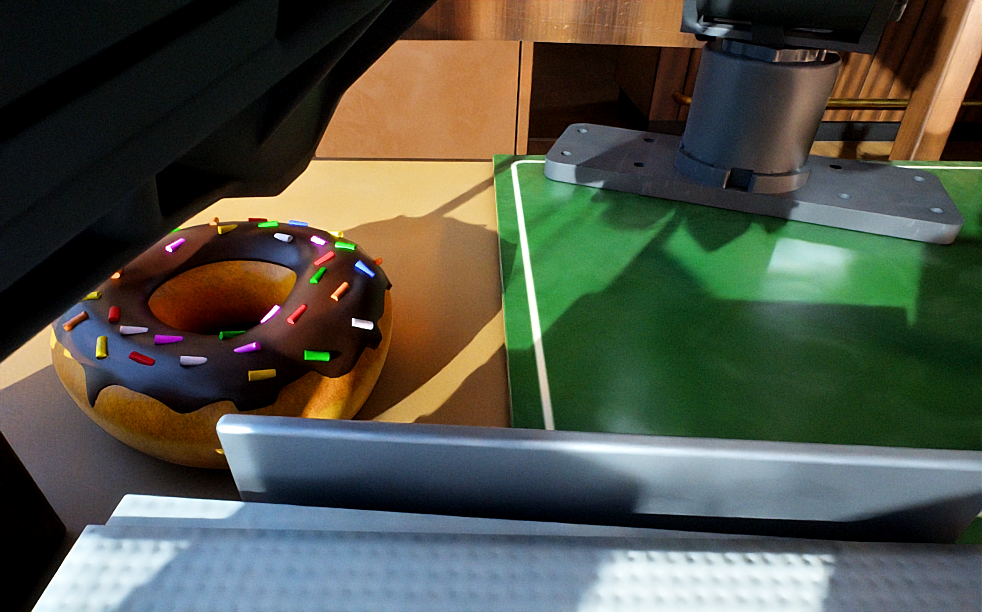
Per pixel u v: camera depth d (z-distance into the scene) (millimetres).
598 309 224
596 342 208
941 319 225
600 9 449
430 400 189
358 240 271
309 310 158
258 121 93
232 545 91
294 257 191
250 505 98
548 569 89
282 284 194
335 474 99
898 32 2294
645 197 306
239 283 197
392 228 282
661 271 247
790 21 247
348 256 180
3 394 186
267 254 195
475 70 828
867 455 92
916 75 2398
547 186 314
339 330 159
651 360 201
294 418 95
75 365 155
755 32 264
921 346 211
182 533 92
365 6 55
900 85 2417
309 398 152
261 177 110
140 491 158
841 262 258
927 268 255
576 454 93
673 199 303
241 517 96
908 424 180
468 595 86
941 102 522
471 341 214
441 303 233
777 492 97
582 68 3495
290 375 149
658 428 175
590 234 272
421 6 92
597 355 202
